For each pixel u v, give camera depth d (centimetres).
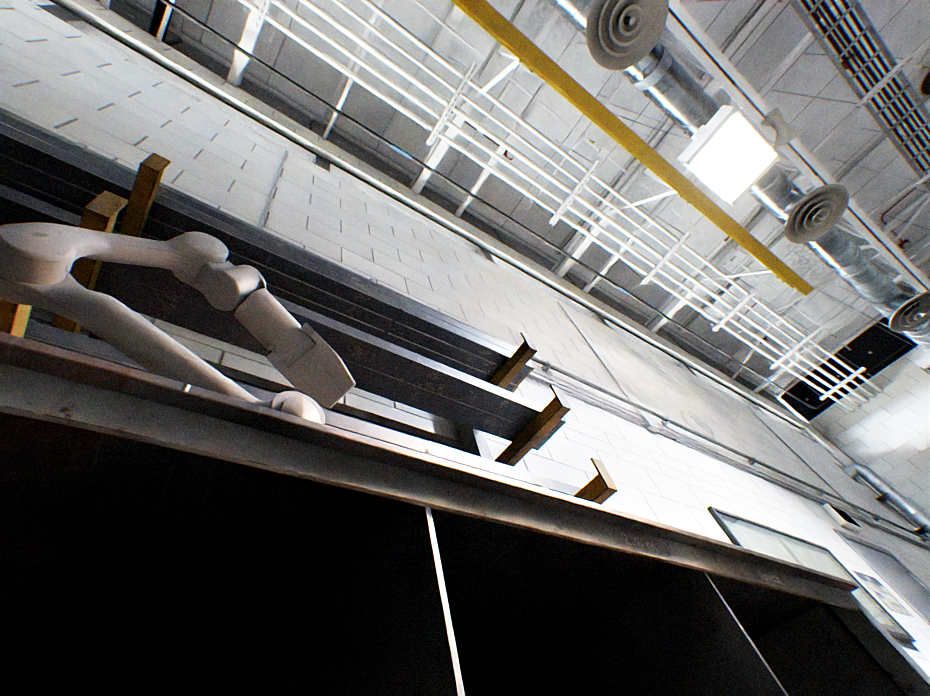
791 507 367.9
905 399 769.2
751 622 90.0
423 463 44.9
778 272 496.1
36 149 107.8
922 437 738.4
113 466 38.0
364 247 277.4
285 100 469.6
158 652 56.2
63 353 31.9
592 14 337.6
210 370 55.2
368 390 128.8
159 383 34.3
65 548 42.6
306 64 461.0
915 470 731.3
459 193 566.2
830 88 575.9
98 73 253.0
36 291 52.8
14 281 52.2
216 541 46.1
